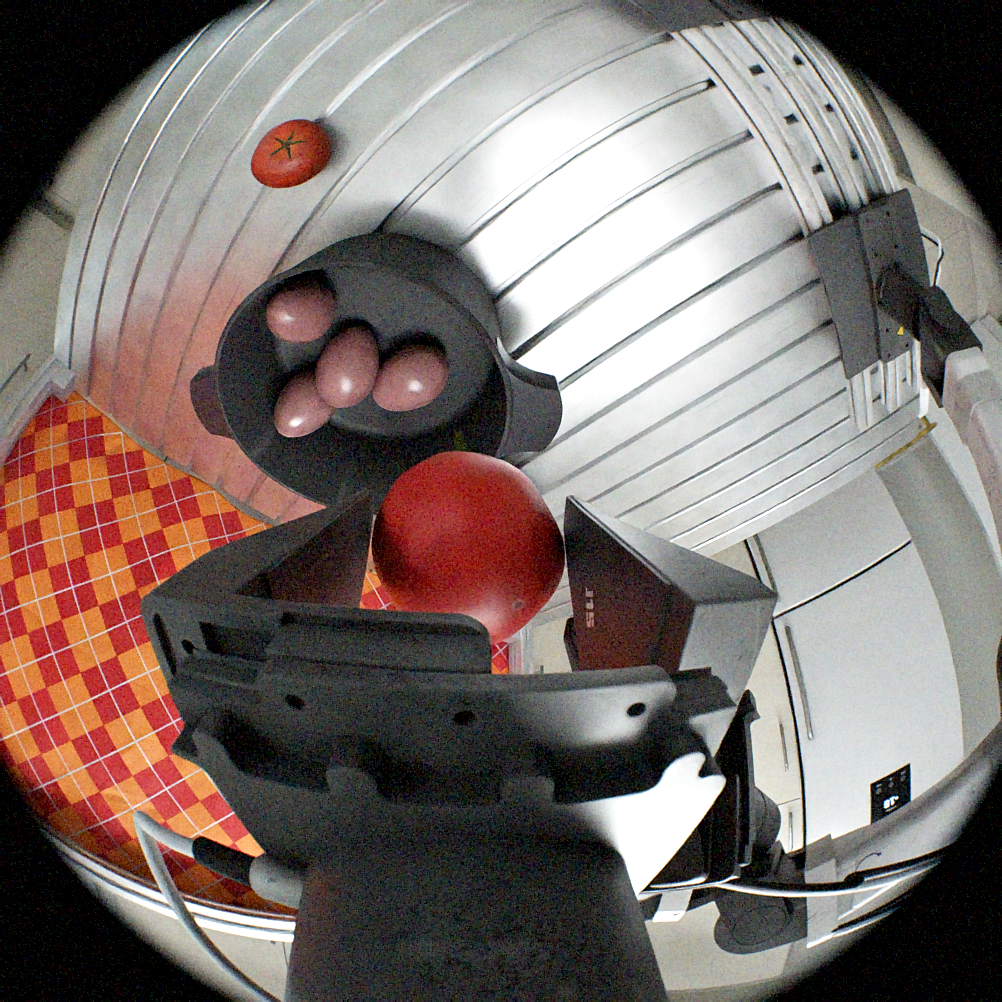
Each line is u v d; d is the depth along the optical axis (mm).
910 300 179
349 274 301
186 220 222
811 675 890
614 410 433
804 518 1139
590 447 477
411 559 107
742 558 1329
